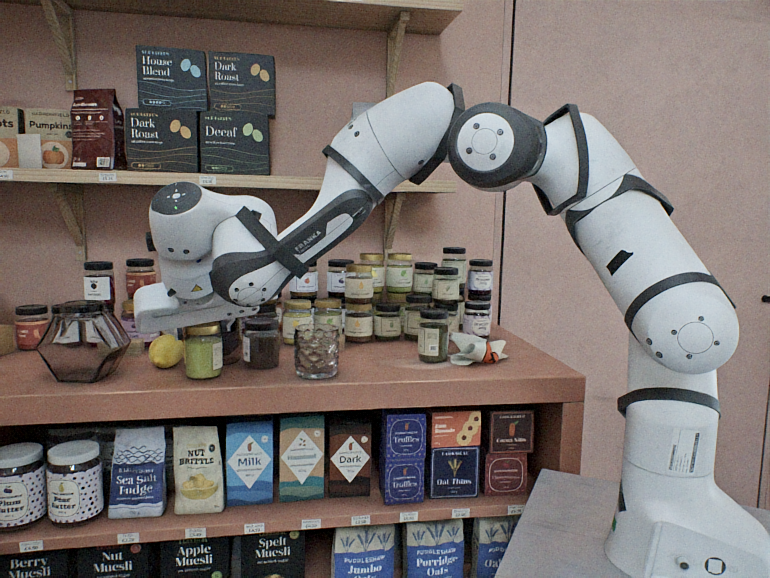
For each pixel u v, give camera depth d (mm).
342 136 867
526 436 1221
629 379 858
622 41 1723
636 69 1742
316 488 1207
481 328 1448
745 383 1947
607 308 1832
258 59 1397
